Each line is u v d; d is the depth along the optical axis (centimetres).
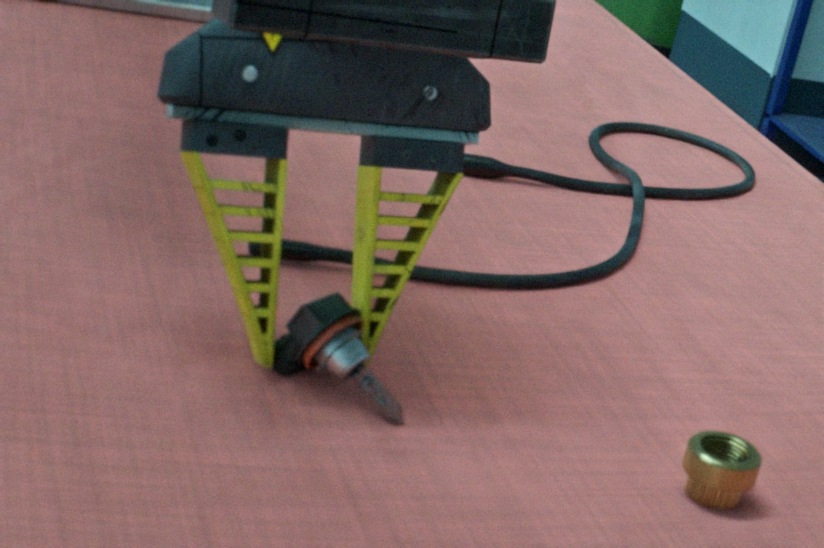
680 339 73.1
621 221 86.8
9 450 47.2
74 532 44.2
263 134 57.2
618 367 68.2
